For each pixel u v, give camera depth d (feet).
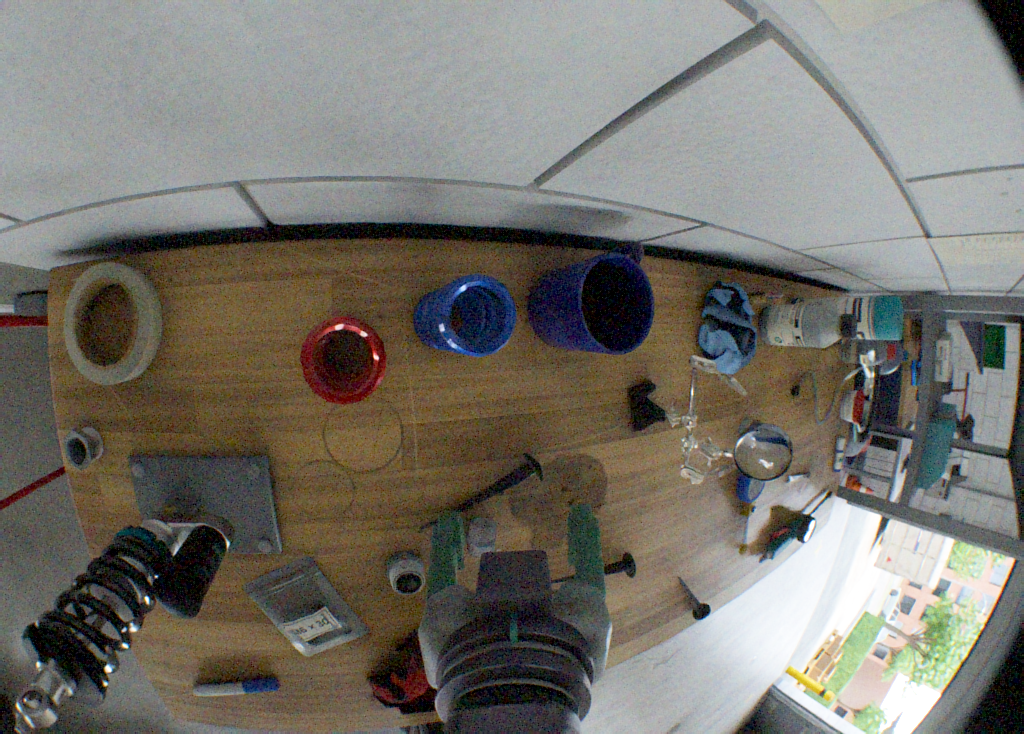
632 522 1.382
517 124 0.532
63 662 0.242
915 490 1.473
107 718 2.993
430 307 0.913
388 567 1.111
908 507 1.345
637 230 1.151
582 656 0.386
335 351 1.071
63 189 0.466
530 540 1.265
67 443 0.779
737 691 7.563
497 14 0.289
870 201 0.498
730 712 7.879
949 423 1.186
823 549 7.883
